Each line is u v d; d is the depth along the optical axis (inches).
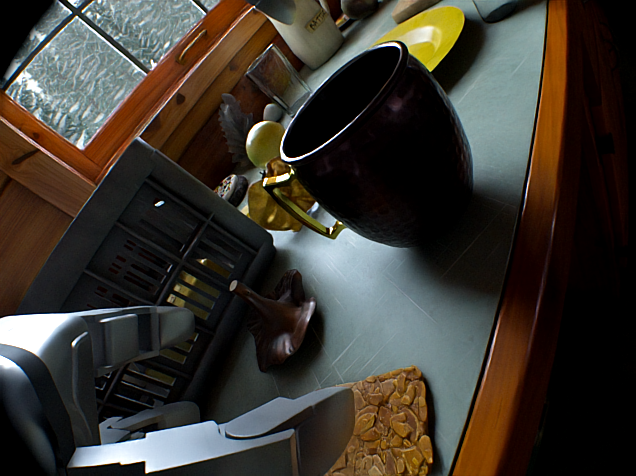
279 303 9.91
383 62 7.10
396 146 5.41
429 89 5.55
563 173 6.76
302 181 6.56
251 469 2.76
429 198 6.15
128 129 25.51
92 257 8.84
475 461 4.86
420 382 6.11
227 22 30.99
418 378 6.19
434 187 6.04
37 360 2.50
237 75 27.85
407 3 18.29
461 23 11.88
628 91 42.23
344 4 24.89
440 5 16.60
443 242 7.85
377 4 24.61
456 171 6.18
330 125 8.44
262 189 13.27
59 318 3.65
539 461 28.76
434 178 5.93
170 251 10.60
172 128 23.65
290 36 24.75
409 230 6.72
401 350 7.01
